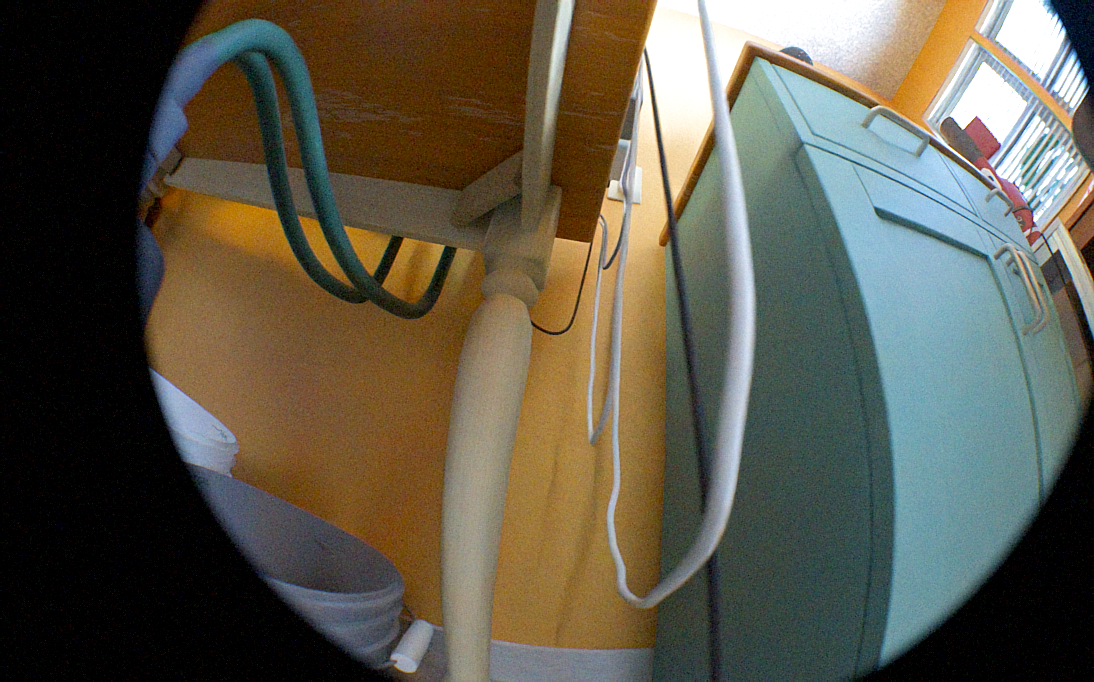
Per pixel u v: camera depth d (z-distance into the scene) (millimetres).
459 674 130
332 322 467
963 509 111
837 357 197
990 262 282
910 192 289
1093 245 367
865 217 235
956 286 235
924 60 1606
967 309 221
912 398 150
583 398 513
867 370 168
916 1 1357
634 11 310
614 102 397
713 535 93
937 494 113
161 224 365
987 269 278
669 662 220
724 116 151
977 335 206
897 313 185
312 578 148
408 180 498
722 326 380
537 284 461
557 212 485
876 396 155
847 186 253
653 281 662
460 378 336
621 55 350
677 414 454
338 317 476
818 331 223
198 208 454
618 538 394
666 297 615
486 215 496
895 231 250
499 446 306
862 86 1926
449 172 486
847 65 1877
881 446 139
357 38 304
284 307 445
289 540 161
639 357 571
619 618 311
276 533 153
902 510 109
